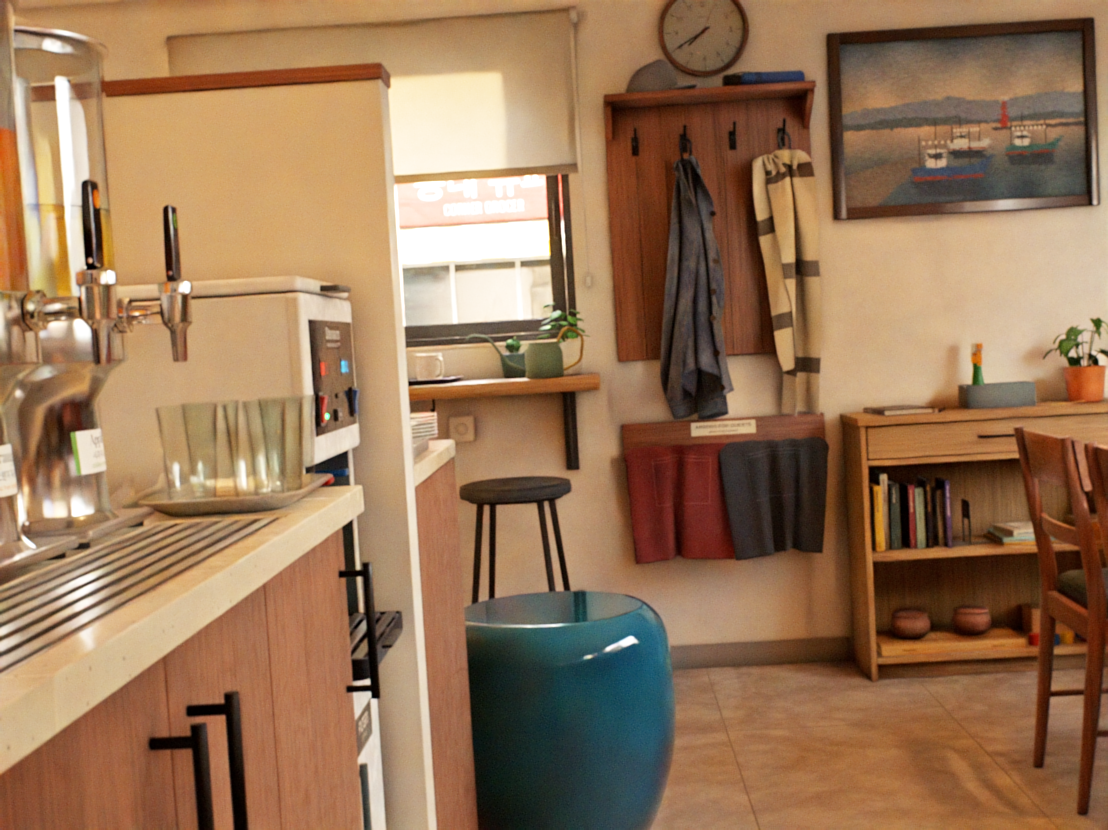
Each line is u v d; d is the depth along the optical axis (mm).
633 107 4418
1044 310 4440
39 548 1095
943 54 4400
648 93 4261
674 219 4315
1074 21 4367
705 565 4514
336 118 1986
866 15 4409
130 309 1263
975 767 3360
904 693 4070
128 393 1664
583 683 2694
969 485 4466
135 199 2000
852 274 4452
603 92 4445
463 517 4529
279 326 1654
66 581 1035
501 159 4403
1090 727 2978
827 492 4490
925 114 4411
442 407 4513
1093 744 2981
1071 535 3036
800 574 4506
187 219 2000
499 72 4390
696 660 4523
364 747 1881
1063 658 4226
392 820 2036
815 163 4437
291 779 1314
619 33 4434
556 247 4609
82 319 1062
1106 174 4412
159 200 1999
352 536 1986
